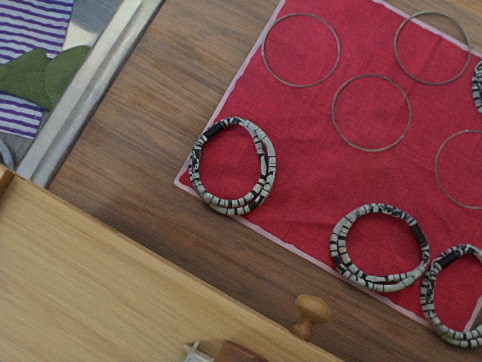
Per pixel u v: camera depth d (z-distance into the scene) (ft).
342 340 1.767
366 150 1.842
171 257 1.807
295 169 1.842
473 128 1.858
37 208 1.109
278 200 1.828
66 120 1.863
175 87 1.887
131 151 1.857
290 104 1.872
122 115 1.874
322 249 1.805
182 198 1.834
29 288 1.086
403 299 1.780
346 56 1.895
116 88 1.888
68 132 1.853
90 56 1.896
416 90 1.877
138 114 1.874
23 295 1.085
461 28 1.904
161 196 1.835
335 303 1.783
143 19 1.908
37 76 2.432
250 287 1.792
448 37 1.902
